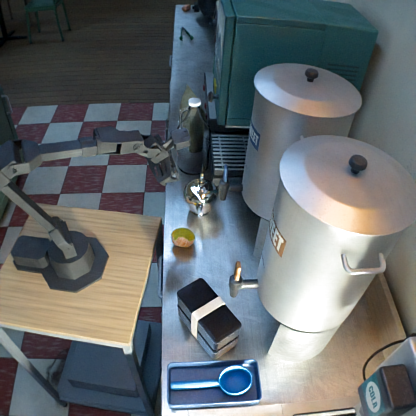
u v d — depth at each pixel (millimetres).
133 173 2764
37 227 1210
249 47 984
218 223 1279
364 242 598
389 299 1000
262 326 1046
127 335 998
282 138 855
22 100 3355
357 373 972
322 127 812
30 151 788
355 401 909
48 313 1016
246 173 1038
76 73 3736
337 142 702
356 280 689
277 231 712
